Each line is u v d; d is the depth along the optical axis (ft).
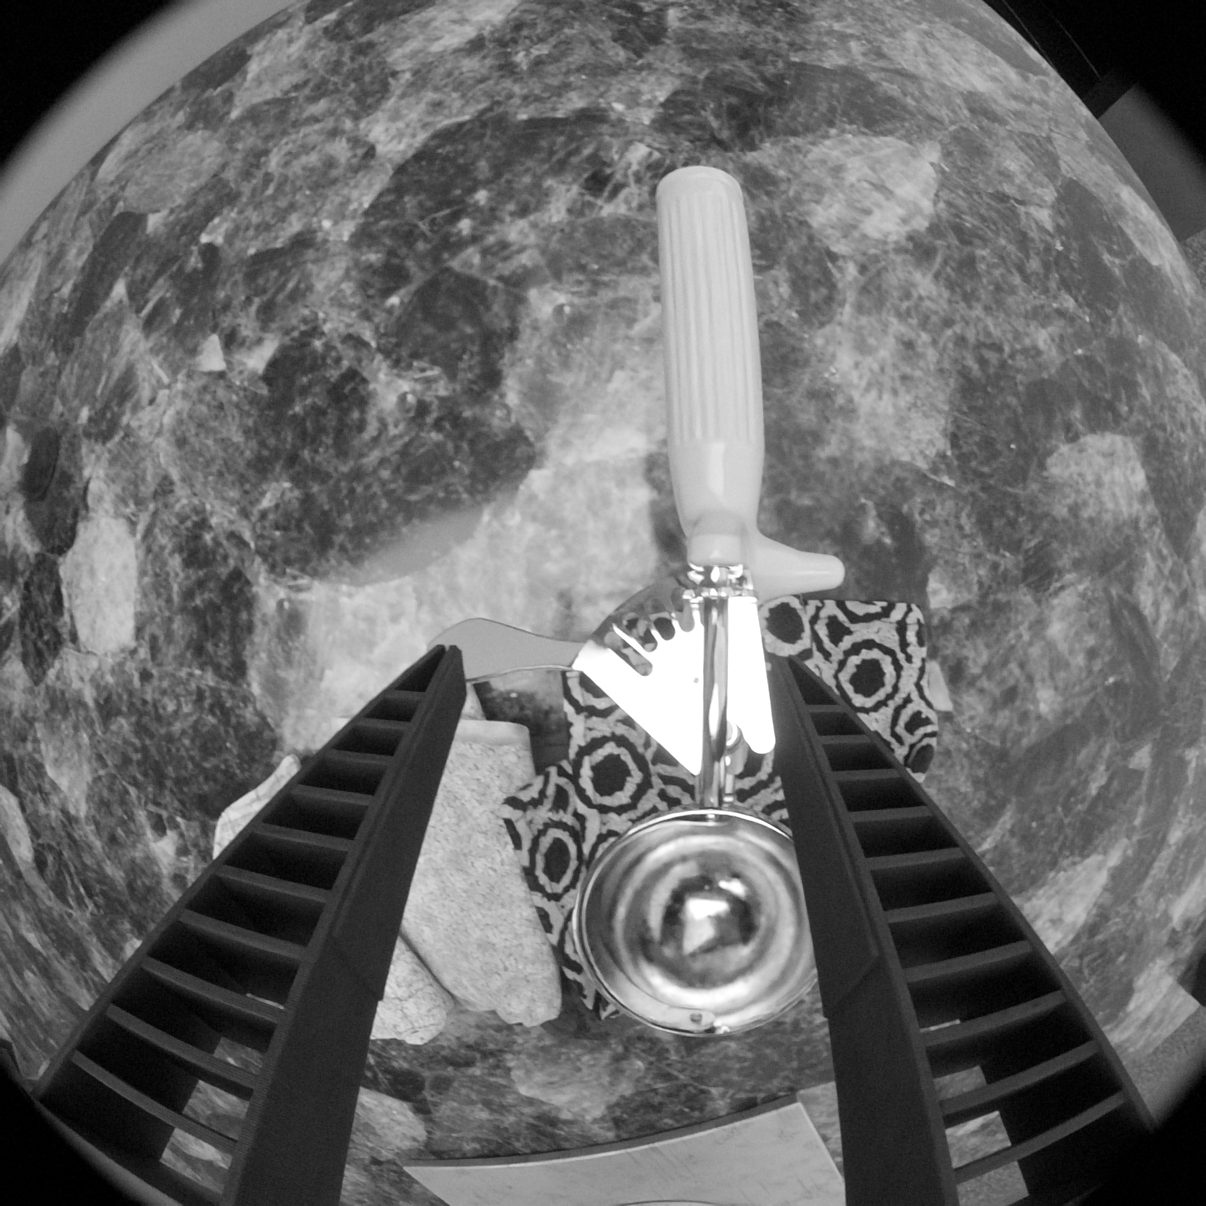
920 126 0.761
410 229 0.839
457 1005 0.957
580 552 0.872
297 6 0.777
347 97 0.813
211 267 0.860
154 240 0.860
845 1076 0.201
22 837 1.030
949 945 0.233
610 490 0.862
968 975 0.189
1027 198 0.758
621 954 0.425
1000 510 0.828
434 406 0.864
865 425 0.832
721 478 0.436
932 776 0.872
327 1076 0.176
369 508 0.883
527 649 0.453
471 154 0.820
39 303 0.888
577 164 0.815
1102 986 0.891
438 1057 0.976
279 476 0.887
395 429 0.871
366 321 0.857
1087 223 0.748
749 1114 0.930
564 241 0.830
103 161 0.842
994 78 0.717
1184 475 0.786
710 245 0.444
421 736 0.337
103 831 0.987
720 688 0.383
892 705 0.826
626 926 0.443
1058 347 0.790
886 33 0.729
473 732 0.789
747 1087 0.946
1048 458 0.813
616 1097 0.963
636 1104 0.963
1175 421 0.777
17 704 0.982
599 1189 0.960
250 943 0.191
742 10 0.749
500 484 0.870
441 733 0.378
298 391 0.873
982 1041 0.166
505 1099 0.979
